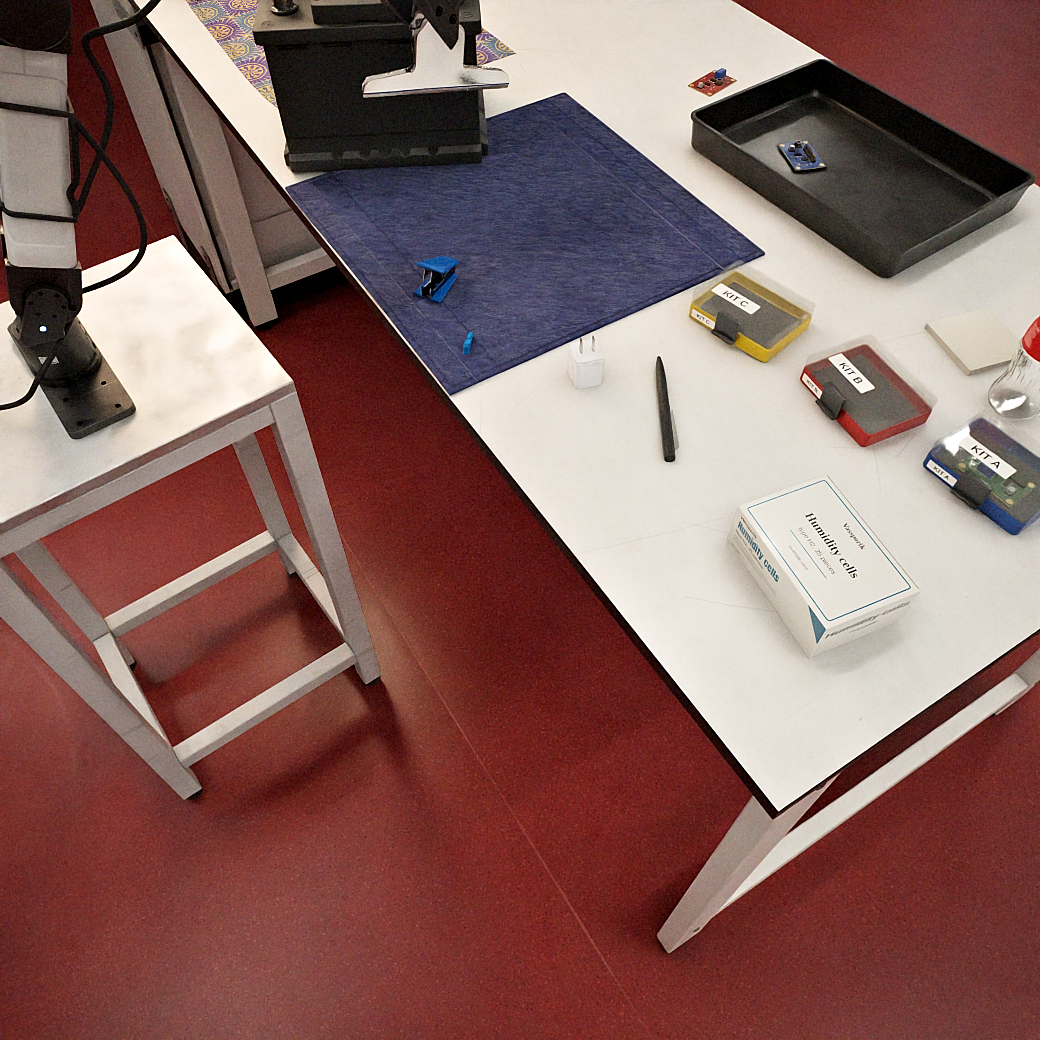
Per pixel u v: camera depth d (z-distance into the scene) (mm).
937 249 991
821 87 1189
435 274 941
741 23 1319
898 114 1115
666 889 1316
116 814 1387
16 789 1412
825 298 959
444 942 1276
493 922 1291
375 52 992
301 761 1435
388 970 1255
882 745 1444
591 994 1236
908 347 914
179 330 960
